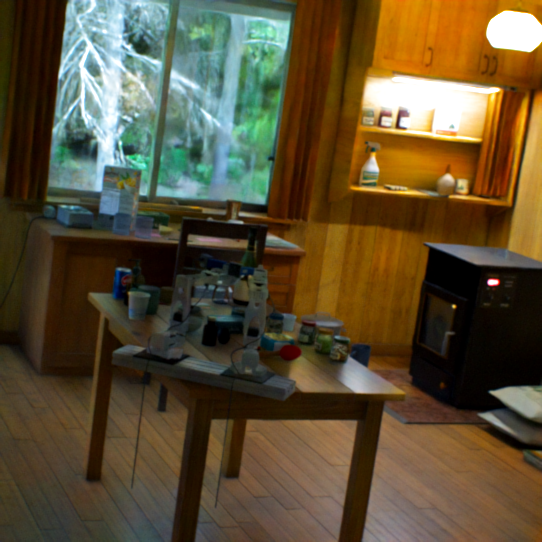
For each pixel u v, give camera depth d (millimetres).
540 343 6643
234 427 5053
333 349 4266
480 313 6454
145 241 6148
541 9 7106
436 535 4781
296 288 7252
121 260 6149
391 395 3951
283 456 5458
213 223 5709
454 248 6811
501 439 6162
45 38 6311
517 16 5917
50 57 6324
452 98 7348
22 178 6426
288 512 4810
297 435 5780
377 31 6741
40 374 6175
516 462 5826
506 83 7119
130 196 6326
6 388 5888
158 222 6550
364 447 4016
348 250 7326
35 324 6252
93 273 6118
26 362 6371
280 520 4717
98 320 6182
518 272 6486
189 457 3785
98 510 4573
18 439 5210
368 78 7113
